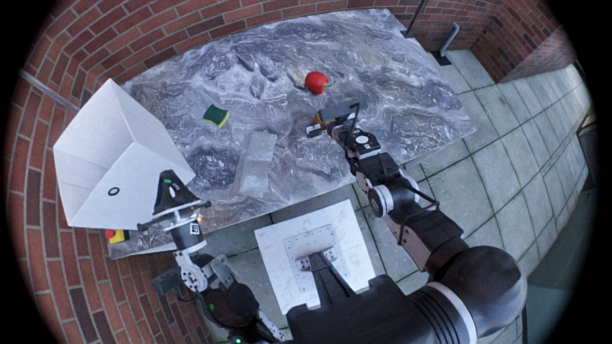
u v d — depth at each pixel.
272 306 1.174
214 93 0.771
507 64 1.458
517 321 1.015
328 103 0.756
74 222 0.326
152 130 0.550
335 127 0.546
